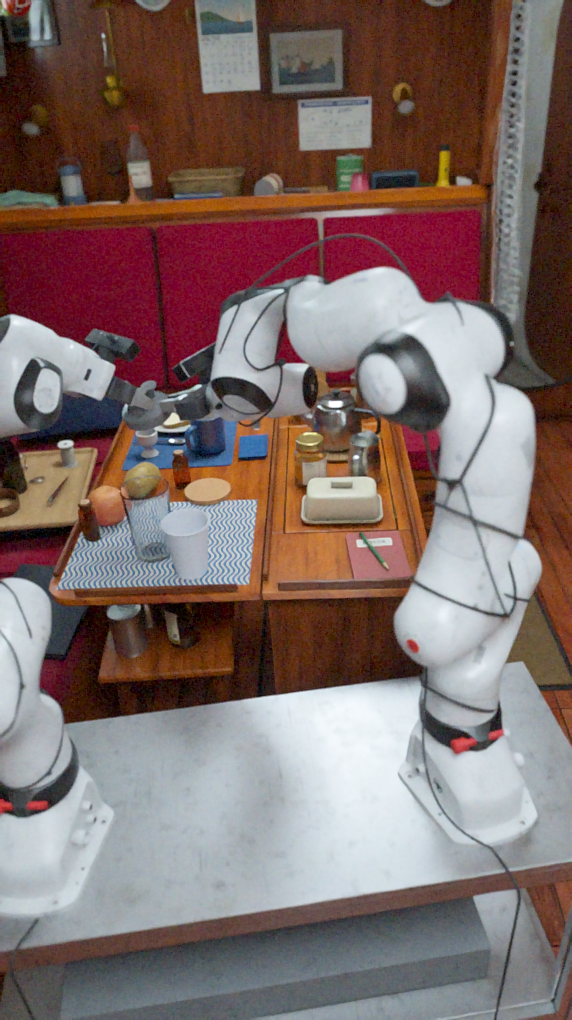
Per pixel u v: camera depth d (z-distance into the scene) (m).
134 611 1.696
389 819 1.139
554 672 2.180
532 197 3.765
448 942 1.325
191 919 1.027
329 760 1.236
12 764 1.016
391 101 2.851
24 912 1.037
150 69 2.815
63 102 2.880
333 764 1.229
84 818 1.117
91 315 2.842
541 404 3.496
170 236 2.757
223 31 2.743
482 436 0.852
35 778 1.041
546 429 3.457
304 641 1.497
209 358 1.335
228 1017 1.320
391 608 1.447
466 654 0.979
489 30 2.721
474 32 2.725
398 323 0.917
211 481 1.711
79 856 1.103
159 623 1.821
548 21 3.396
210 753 1.261
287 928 1.361
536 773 1.193
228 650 1.730
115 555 1.507
